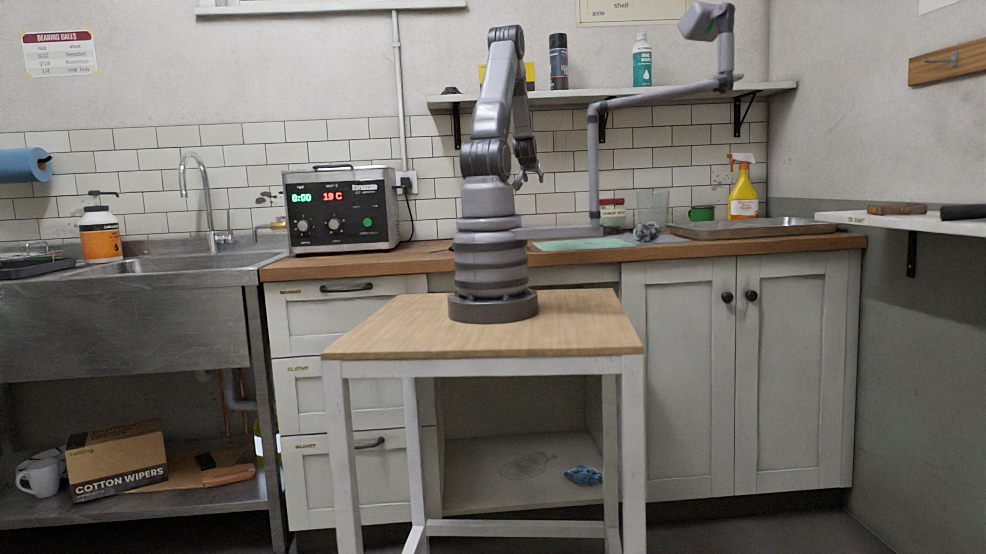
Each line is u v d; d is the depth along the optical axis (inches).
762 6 89.51
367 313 69.40
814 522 76.06
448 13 86.78
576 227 50.96
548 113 89.34
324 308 69.00
